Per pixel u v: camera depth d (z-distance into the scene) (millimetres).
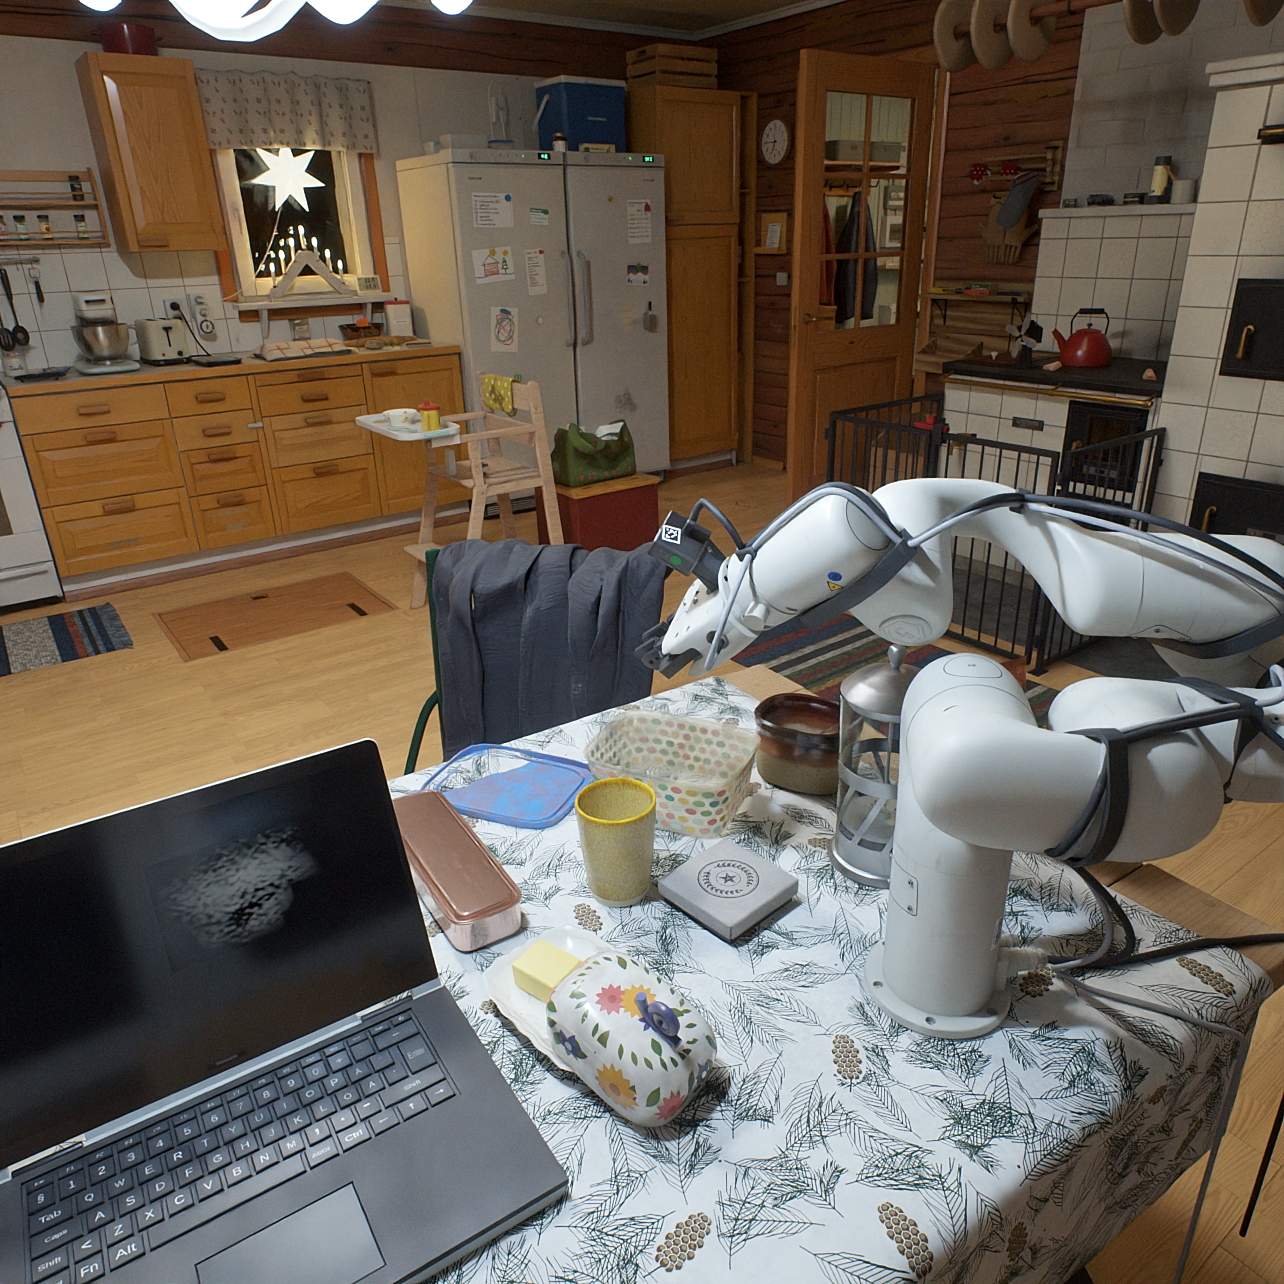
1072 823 632
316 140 4432
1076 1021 803
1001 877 757
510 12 4864
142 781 2656
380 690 3156
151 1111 732
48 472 3796
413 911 843
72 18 3867
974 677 707
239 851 777
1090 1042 780
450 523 4954
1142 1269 1353
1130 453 3094
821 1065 771
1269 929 907
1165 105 3668
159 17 4035
